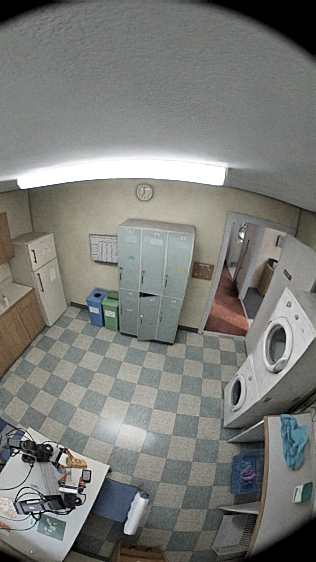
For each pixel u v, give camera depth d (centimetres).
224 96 10.3
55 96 11.6
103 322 318.7
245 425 147.1
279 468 52.5
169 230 193.2
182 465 126.4
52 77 7.7
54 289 304.8
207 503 78.8
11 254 229.4
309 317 82.2
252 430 112.9
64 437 152.6
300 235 161.7
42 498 50.8
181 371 240.8
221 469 112.9
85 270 311.7
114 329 312.8
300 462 43.7
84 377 230.1
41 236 255.5
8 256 224.4
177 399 202.7
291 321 102.1
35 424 159.5
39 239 245.0
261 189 111.4
